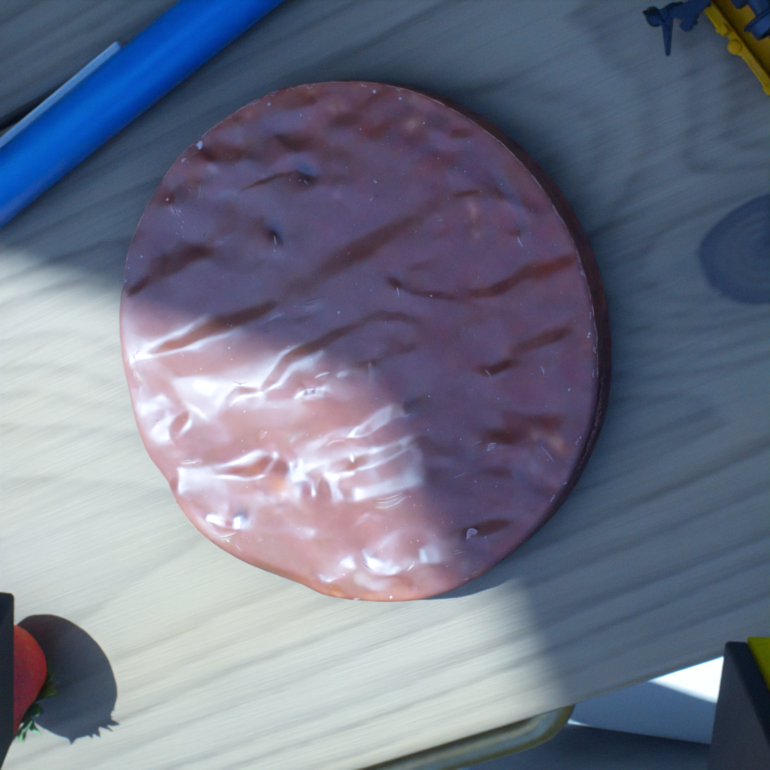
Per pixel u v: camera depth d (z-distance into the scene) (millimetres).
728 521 287
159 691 334
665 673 295
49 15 327
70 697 342
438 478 297
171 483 318
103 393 331
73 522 337
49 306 333
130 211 324
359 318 300
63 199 330
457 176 290
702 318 285
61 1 325
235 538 314
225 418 311
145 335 318
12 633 152
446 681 310
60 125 315
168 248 315
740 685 147
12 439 340
